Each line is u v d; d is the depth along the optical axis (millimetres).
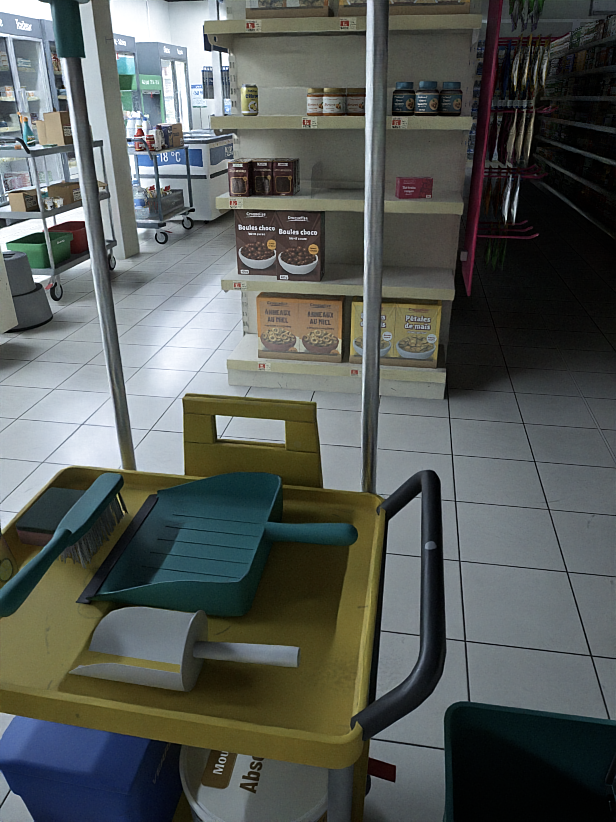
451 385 2852
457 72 2443
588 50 6832
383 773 1101
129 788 737
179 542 833
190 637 606
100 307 872
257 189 2523
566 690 1381
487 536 1873
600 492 2076
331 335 2710
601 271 4709
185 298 4105
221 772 802
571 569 1738
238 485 898
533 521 1938
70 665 654
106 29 4497
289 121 2301
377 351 800
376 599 707
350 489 2103
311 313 2679
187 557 806
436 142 2573
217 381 2905
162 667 652
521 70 2239
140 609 668
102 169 4792
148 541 835
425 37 2407
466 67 2429
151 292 4238
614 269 4764
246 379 2840
